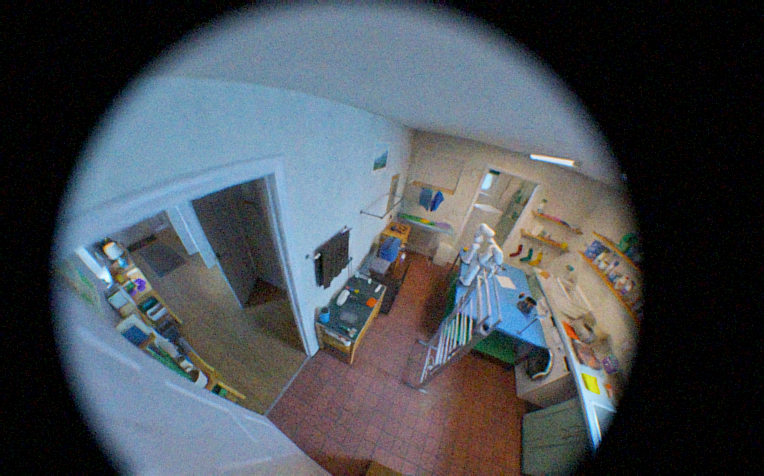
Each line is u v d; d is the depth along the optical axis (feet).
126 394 0.915
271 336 7.543
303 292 4.589
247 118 1.780
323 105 2.683
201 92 1.249
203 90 1.253
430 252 12.357
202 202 5.264
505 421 5.146
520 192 10.649
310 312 5.524
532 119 1.572
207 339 7.116
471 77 1.038
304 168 3.016
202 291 9.166
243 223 7.742
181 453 0.941
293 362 6.778
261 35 0.686
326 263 4.597
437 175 9.411
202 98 1.287
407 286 10.315
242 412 3.435
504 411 5.408
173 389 1.703
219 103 1.441
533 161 6.575
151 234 14.045
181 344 6.550
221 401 2.869
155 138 1.136
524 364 5.977
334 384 6.264
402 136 6.938
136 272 6.486
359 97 2.439
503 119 2.049
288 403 5.663
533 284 7.470
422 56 0.888
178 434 1.097
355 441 4.934
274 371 6.449
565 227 7.241
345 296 6.489
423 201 9.916
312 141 2.881
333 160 3.639
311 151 2.974
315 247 4.412
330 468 4.350
